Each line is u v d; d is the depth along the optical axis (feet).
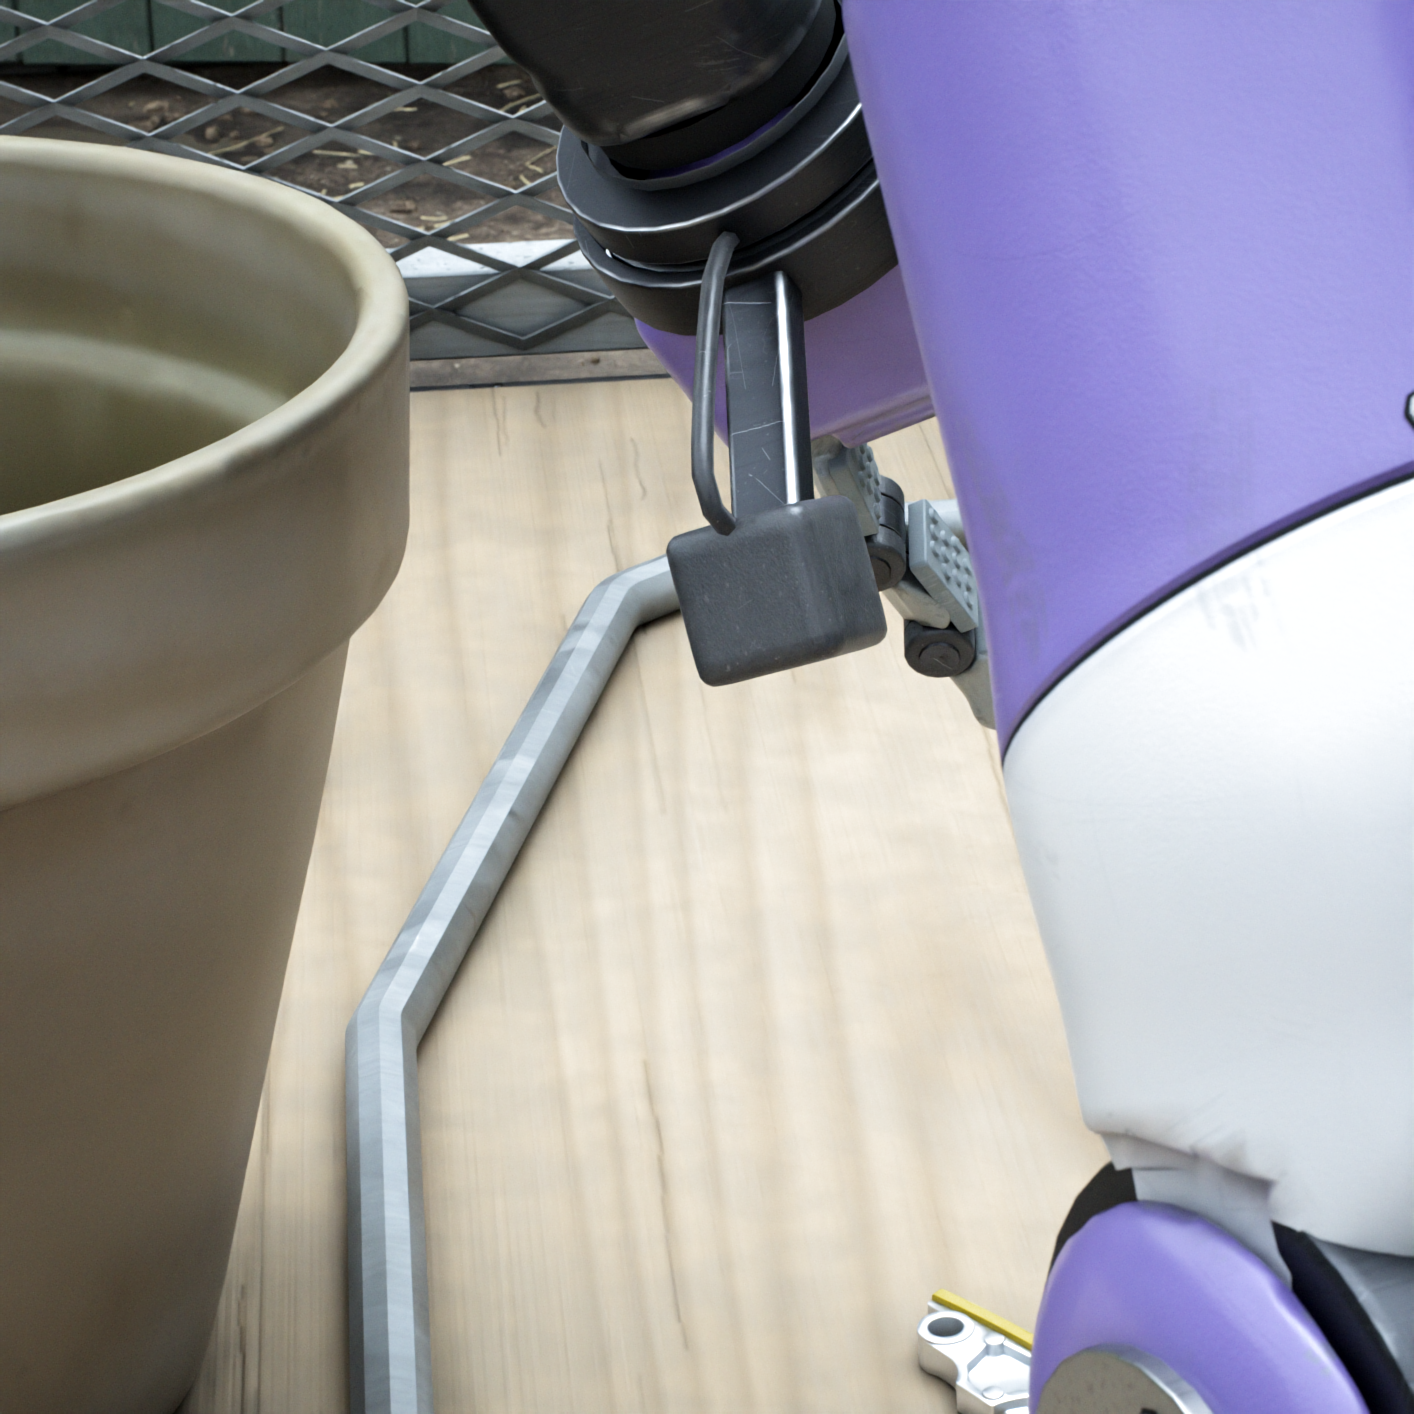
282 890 2.306
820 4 2.046
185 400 2.555
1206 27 1.098
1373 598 1.089
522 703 3.486
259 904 2.273
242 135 11.836
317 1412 2.485
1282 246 1.095
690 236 2.059
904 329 2.144
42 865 2.083
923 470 3.992
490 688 3.518
